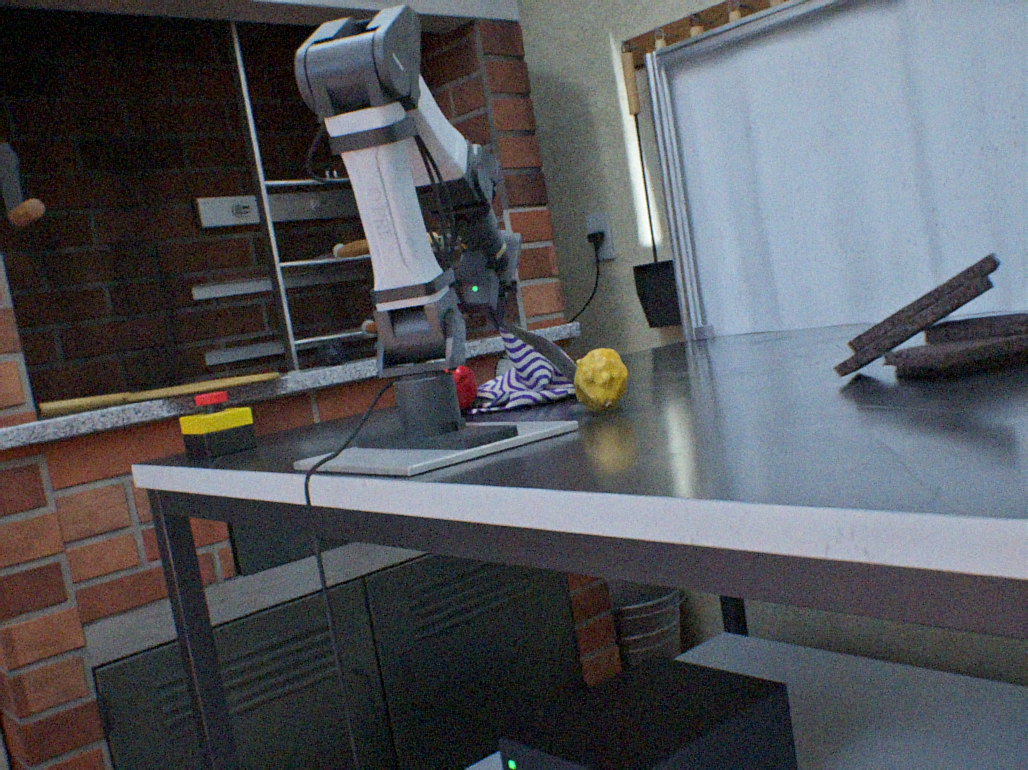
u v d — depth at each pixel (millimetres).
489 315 1375
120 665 1554
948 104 1685
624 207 2489
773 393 1099
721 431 900
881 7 1745
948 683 1768
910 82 1730
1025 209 1625
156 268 2167
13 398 1465
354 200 2447
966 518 521
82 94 2072
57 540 1500
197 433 1315
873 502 575
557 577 2137
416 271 1013
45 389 2016
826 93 1842
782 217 1945
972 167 1679
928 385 985
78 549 1519
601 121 2490
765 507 613
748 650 2057
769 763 1405
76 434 1497
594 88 2487
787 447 778
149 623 1589
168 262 2180
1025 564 503
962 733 1585
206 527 1648
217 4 1707
